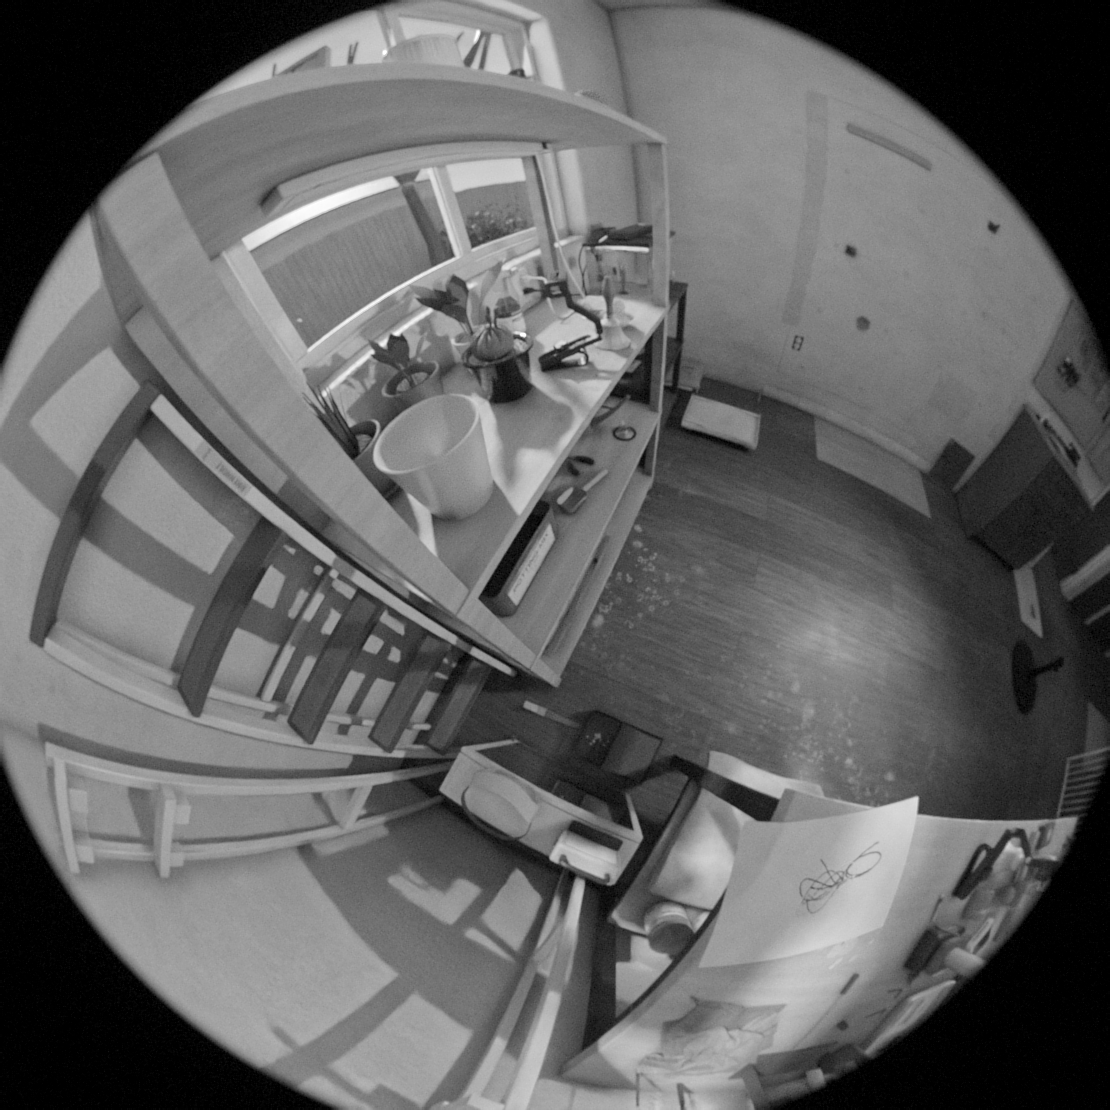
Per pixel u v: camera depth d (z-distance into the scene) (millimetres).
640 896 542
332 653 515
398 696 700
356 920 281
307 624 537
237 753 415
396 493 494
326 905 274
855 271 711
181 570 290
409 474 330
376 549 239
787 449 1464
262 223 154
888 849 162
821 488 1324
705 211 889
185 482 266
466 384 617
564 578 823
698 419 1522
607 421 1067
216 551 347
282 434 137
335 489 186
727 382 1768
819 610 1074
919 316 627
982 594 825
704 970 152
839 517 1236
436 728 875
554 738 1047
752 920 178
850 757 784
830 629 1029
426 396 493
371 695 816
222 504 338
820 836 210
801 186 502
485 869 680
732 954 157
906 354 847
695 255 1147
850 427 1452
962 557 958
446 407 402
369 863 467
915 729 726
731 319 1385
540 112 133
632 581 1270
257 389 111
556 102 107
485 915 469
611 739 1015
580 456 983
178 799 151
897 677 856
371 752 616
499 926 444
